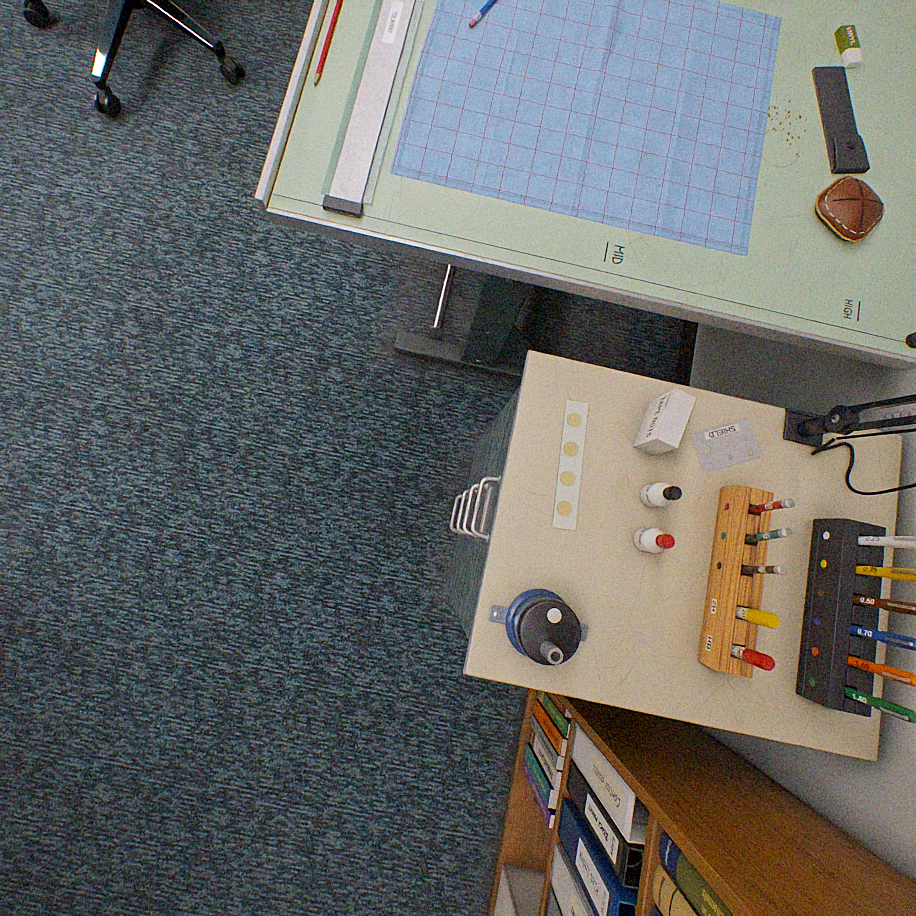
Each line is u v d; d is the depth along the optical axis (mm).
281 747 1458
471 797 1467
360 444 1597
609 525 755
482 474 1182
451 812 1458
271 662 1489
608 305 1712
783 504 616
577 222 716
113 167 1684
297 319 1644
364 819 1443
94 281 1624
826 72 768
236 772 1442
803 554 765
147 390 1584
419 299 1677
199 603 1502
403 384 1632
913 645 607
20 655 1454
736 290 714
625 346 1694
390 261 1691
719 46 771
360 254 1688
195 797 1427
